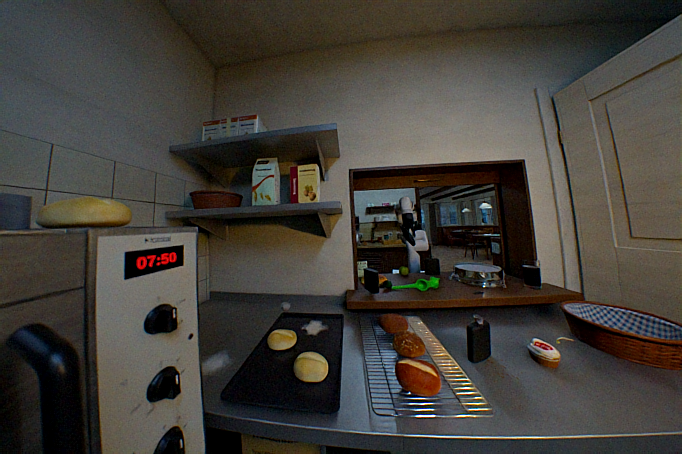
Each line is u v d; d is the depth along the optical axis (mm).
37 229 149
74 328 146
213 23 860
